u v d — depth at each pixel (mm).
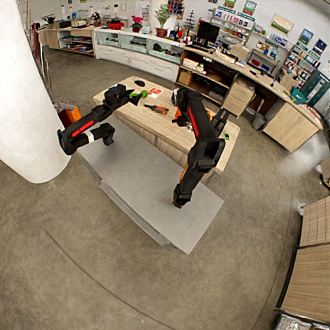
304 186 2088
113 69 3142
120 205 1408
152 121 936
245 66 2139
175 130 921
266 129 2421
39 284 934
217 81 2381
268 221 1659
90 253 1240
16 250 1038
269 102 2499
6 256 959
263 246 1474
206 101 2829
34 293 862
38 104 977
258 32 4016
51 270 1052
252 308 1058
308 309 651
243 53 3476
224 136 965
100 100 995
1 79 540
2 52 444
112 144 883
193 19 5168
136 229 1446
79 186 1582
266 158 2258
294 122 1947
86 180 1634
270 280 1239
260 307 1057
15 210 1258
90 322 858
